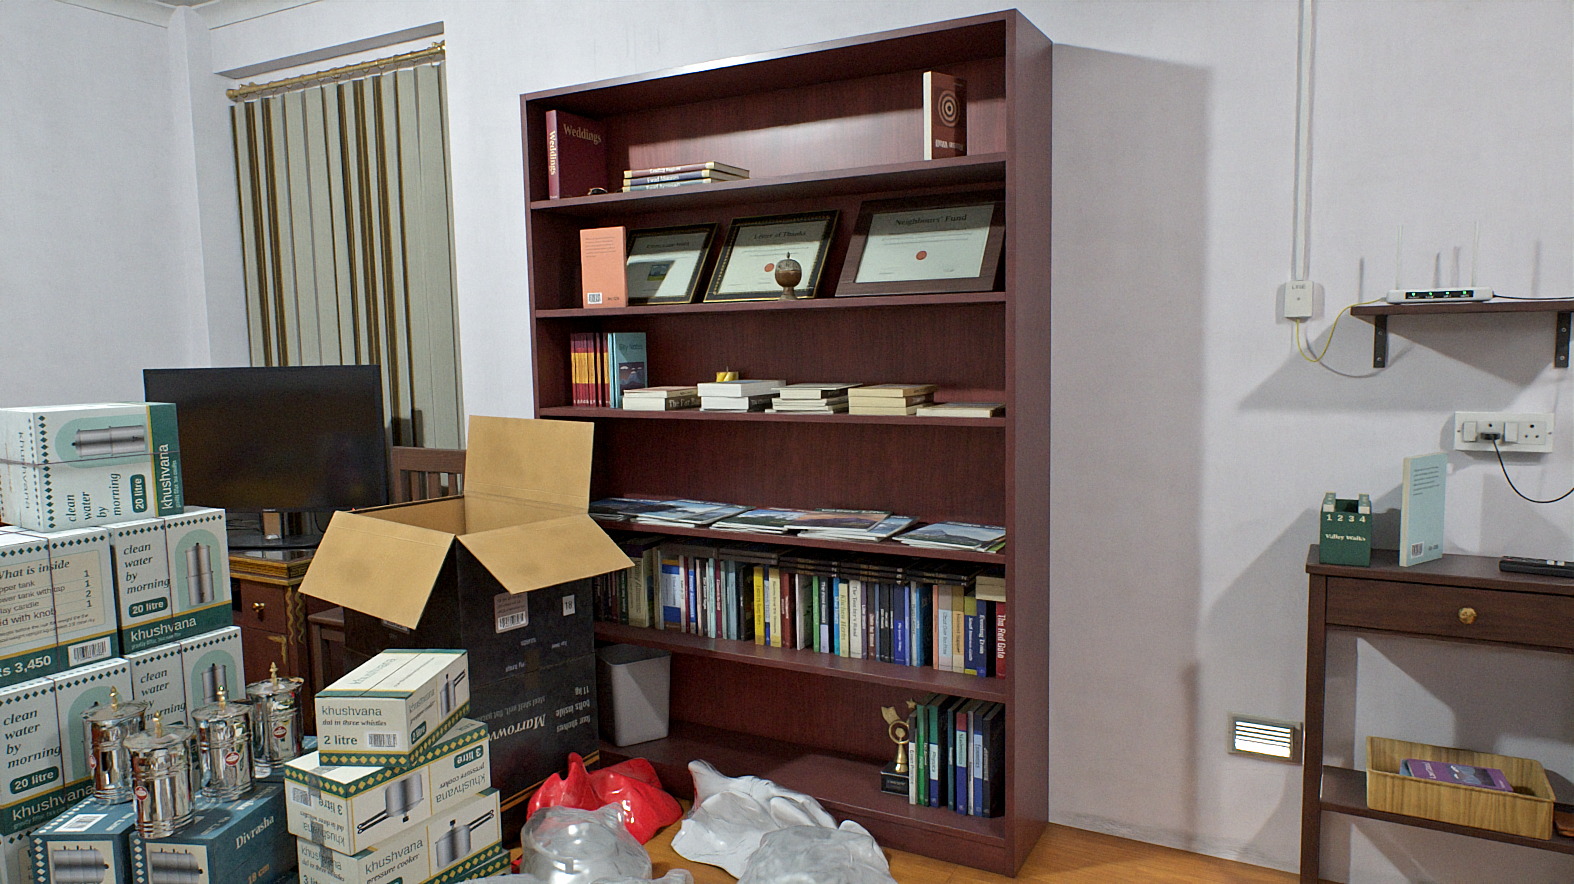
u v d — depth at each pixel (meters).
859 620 2.865
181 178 4.336
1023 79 2.454
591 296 3.147
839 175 2.641
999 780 2.777
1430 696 2.415
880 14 2.900
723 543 3.108
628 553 3.230
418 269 3.954
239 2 4.140
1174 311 2.603
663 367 3.351
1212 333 2.566
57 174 3.942
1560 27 2.179
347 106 4.038
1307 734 2.324
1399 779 2.247
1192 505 2.628
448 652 2.472
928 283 2.694
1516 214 2.247
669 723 3.430
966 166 2.499
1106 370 2.698
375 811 2.175
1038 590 2.713
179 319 4.366
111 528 2.479
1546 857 2.336
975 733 2.711
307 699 3.605
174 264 4.340
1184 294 2.588
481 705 2.741
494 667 2.765
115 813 2.202
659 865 2.701
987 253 2.661
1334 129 2.396
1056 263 2.733
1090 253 2.688
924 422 2.595
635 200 2.990
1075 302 2.719
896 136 2.891
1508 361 2.280
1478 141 2.267
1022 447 2.542
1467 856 2.411
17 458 2.473
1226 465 2.580
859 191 2.900
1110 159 2.642
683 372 3.315
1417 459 2.227
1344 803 2.315
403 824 2.237
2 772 2.242
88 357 4.058
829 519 2.892
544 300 3.209
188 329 4.401
